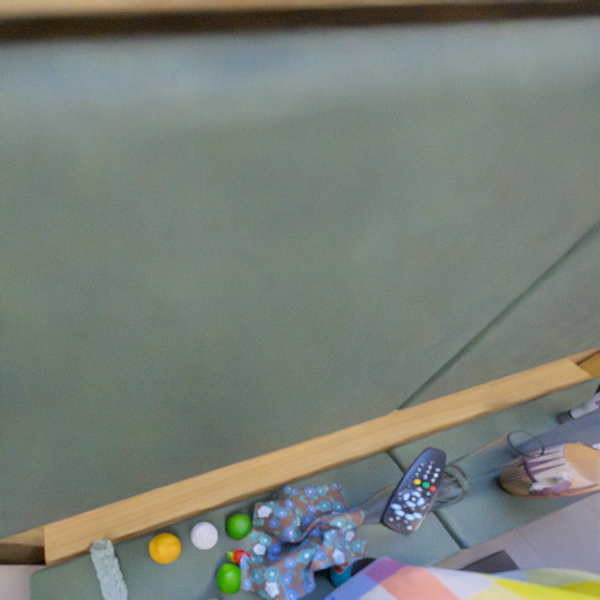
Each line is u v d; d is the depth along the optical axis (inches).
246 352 8.02
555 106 4.96
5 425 7.32
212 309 6.30
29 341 5.50
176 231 4.67
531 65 4.37
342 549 14.25
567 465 14.74
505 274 8.97
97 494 13.63
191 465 14.48
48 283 4.70
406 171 5.08
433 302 8.98
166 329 6.36
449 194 5.78
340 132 4.24
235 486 21.59
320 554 13.63
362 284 7.20
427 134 4.66
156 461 12.56
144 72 3.25
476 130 4.87
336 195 5.03
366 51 3.73
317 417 14.55
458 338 11.94
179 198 4.28
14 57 3.00
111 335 6.01
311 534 15.47
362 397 14.21
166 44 3.28
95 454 10.20
